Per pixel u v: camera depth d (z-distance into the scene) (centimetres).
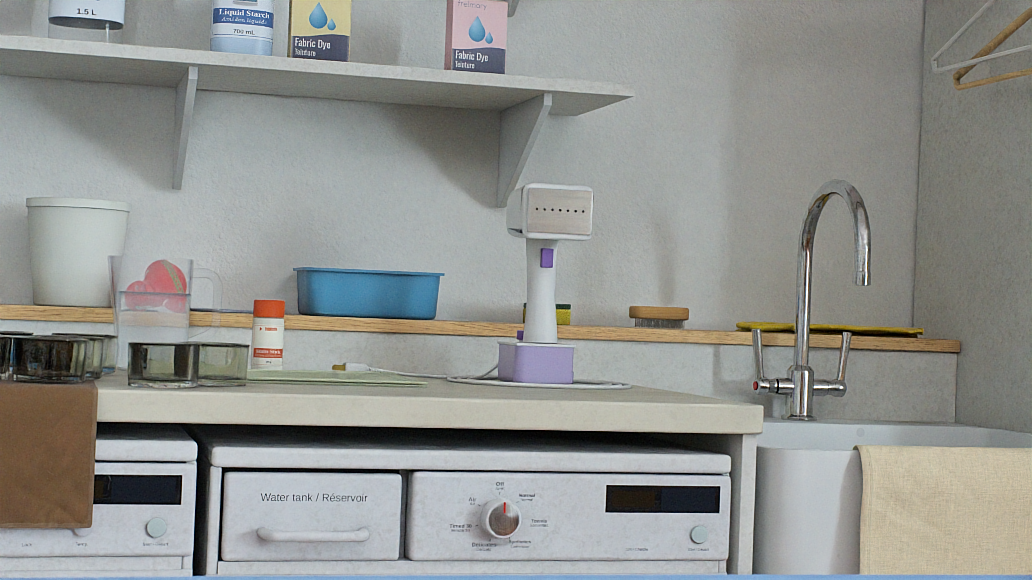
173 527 180.4
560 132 270.1
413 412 186.1
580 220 224.6
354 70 232.1
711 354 260.1
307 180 259.5
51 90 249.5
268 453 183.2
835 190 245.4
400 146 263.3
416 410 186.2
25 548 176.4
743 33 278.3
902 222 286.1
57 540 177.3
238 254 256.8
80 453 176.0
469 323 248.9
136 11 252.6
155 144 253.5
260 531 181.7
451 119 265.4
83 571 178.5
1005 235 259.1
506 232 267.9
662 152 274.7
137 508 179.4
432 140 264.6
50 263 235.9
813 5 281.6
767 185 279.6
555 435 218.2
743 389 261.5
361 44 261.6
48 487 175.2
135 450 179.5
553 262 230.4
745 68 278.5
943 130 278.4
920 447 201.7
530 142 250.1
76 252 235.5
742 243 278.5
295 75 234.3
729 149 277.8
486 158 266.9
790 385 255.1
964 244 270.6
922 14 286.9
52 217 235.2
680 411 194.3
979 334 265.2
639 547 194.3
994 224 262.2
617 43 272.6
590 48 271.4
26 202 238.5
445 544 188.2
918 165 286.9
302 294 249.6
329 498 184.9
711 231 277.1
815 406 264.7
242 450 182.5
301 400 182.8
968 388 267.7
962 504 200.6
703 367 259.7
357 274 245.5
